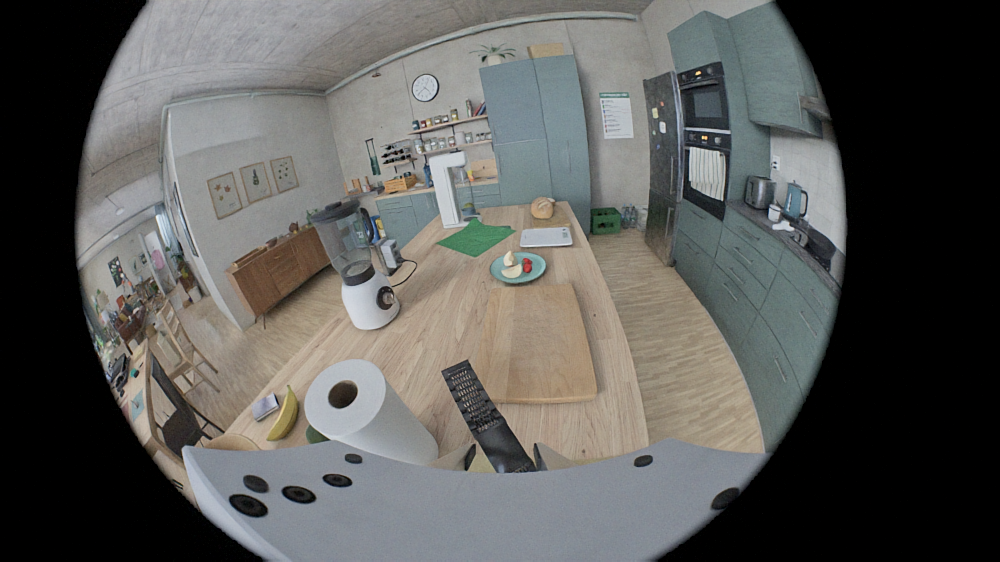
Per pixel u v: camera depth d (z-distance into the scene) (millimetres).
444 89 2851
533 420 302
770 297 375
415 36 2401
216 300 2126
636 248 2165
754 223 562
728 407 362
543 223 1079
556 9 1909
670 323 1148
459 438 295
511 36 2313
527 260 768
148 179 1588
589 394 300
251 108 2038
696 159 1062
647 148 2341
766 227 451
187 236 1635
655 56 1736
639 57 1884
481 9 1944
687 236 1353
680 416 550
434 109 3005
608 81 2189
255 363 1406
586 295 577
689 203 1295
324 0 1127
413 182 3282
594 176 2738
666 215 1641
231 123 1787
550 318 510
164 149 1389
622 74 2080
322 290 2666
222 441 142
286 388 396
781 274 313
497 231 1133
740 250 693
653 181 1840
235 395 989
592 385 315
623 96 2195
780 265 328
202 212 1519
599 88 2269
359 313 582
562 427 273
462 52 2570
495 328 523
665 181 1596
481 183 2614
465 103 2670
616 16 1672
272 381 409
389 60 2755
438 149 2972
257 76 1772
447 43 2559
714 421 368
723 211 864
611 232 2615
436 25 2209
